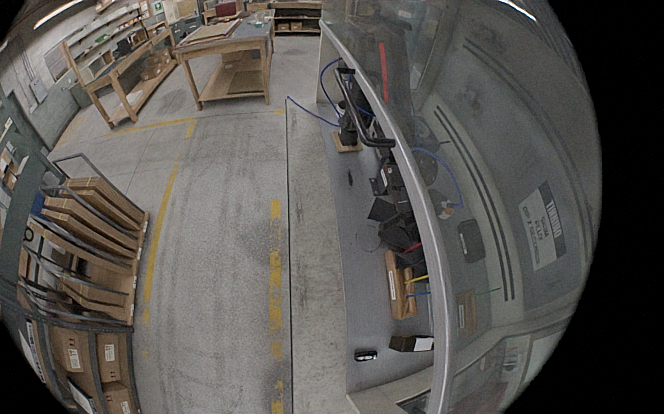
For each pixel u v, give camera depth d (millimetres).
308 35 3949
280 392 759
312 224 496
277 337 998
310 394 257
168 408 542
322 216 507
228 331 1010
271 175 1681
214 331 1003
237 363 881
